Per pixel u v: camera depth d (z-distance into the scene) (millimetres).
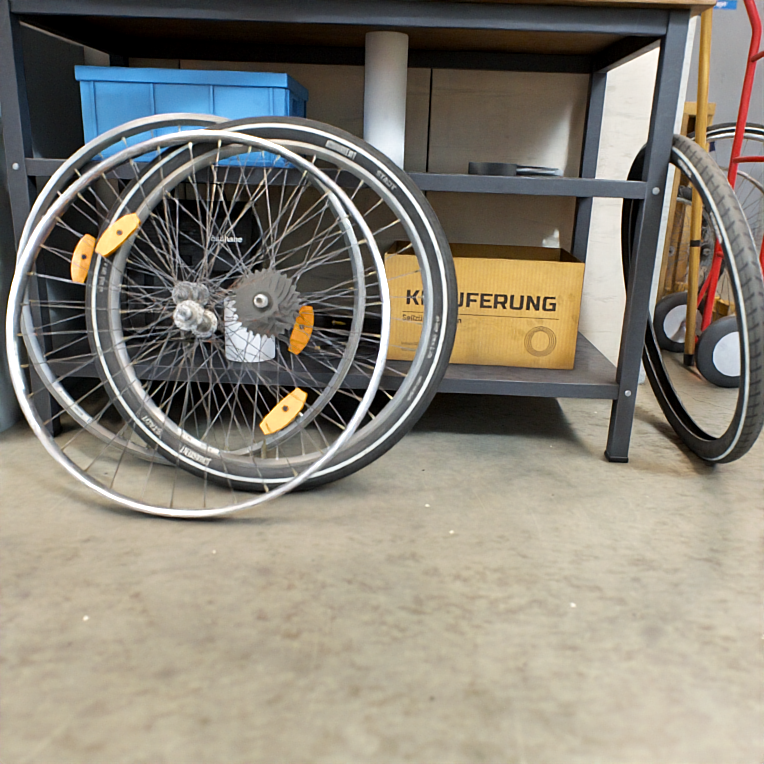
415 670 814
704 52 1925
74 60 1706
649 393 1890
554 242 1866
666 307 2280
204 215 1479
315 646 848
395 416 1208
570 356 1470
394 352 1497
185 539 1076
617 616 928
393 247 1631
